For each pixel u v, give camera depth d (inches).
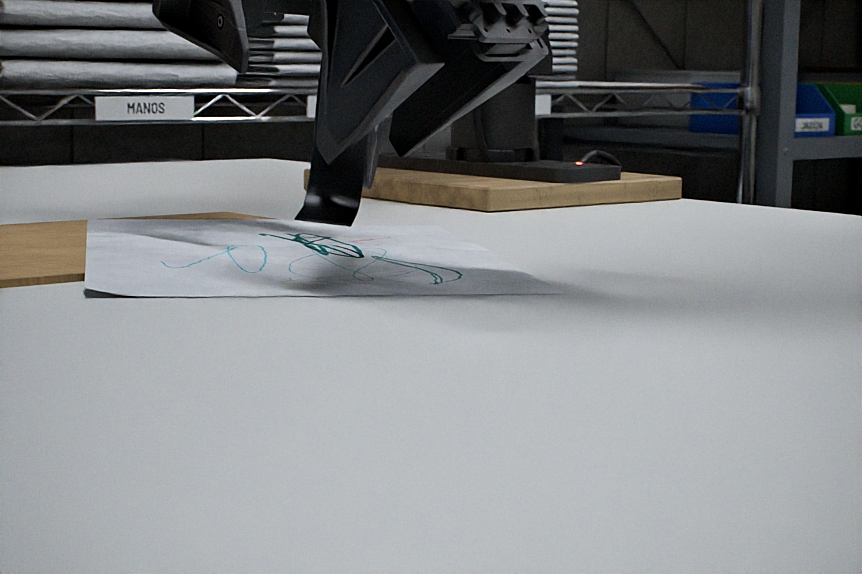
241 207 45.35
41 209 43.73
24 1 64.41
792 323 27.21
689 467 17.52
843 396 21.38
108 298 28.51
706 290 30.88
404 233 38.66
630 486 16.70
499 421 19.53
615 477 17.04
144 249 33.97
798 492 16.60
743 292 30.70
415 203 47.26
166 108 67.49
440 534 14.91
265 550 14.33
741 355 24.19
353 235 37.35
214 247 34.43
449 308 28.11
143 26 68.24
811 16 125.61
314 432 18.79
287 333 25.32
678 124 105.44
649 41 113.95
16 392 20.66
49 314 26.69
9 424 18.91
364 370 22.50
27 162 84.08
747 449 18.38
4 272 30.37
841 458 18.05
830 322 27.39
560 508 15.84
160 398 20.46
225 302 28.30
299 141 95.17
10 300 28.08
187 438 18.39
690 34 116.67
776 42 94.15
